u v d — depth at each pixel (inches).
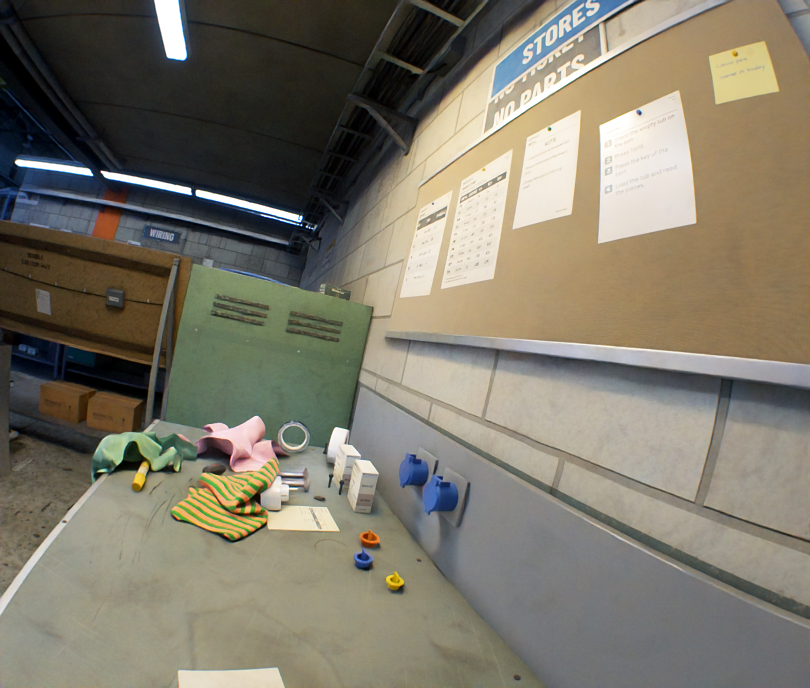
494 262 26.29
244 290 46.69
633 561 11.61
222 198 153.13
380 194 67.20
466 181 33.01
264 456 37.71
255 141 104.54
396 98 74.60
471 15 30.85
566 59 21.45
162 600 13.31
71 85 62.20
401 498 31.97
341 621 16.35
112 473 23.34
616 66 16.25
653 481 12.62
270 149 109.61
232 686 7.22
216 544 20.13
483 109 33.75
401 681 12.64
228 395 46.84
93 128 85.40
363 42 56.69
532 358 21.62
